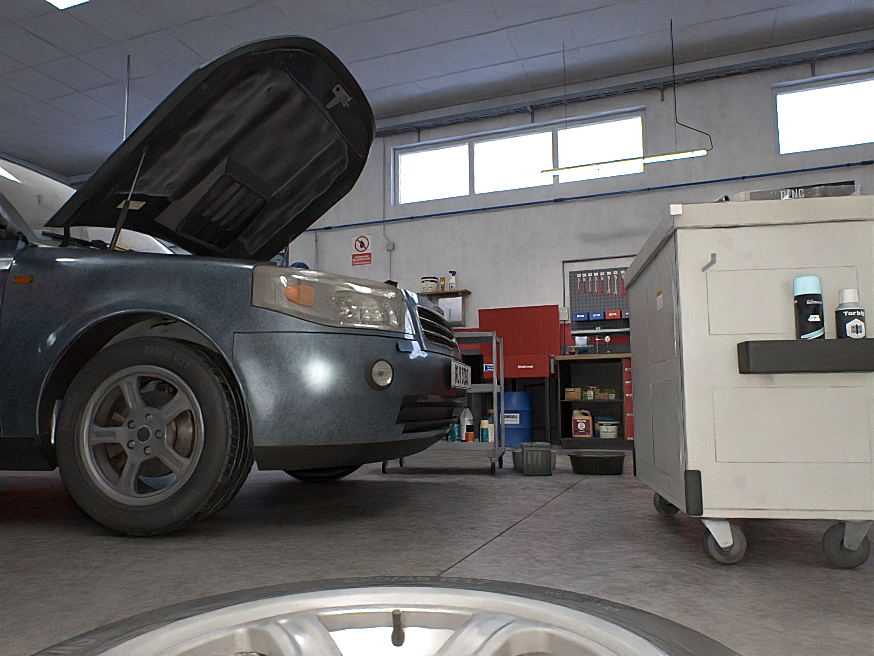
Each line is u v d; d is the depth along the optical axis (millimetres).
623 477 3827
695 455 1696
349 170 3714
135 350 2201
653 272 2114
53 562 1818
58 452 2220
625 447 6133
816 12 6008
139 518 2135
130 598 1469
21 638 1218
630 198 6946
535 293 7222
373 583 737
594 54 6700
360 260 8065
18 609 1394
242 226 3397
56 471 4459
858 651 1123
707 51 6660
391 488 3398
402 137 8024
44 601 1451
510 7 5899
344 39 6391
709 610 1352
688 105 6822
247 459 2229
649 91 6983
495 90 7449
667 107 6898
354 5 5851
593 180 7109
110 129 8412
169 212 2954
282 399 2114
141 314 2305
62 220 2520
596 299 6938
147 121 2438
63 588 1555
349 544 2026
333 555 1878
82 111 7899
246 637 622
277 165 3235
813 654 1111
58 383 2319
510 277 7345
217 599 684
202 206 3095
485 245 7491
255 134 2937
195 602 675
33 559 1856
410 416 2444
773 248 1723
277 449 2140
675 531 2193
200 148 2768
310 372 2118
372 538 2115
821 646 1147
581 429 6390
